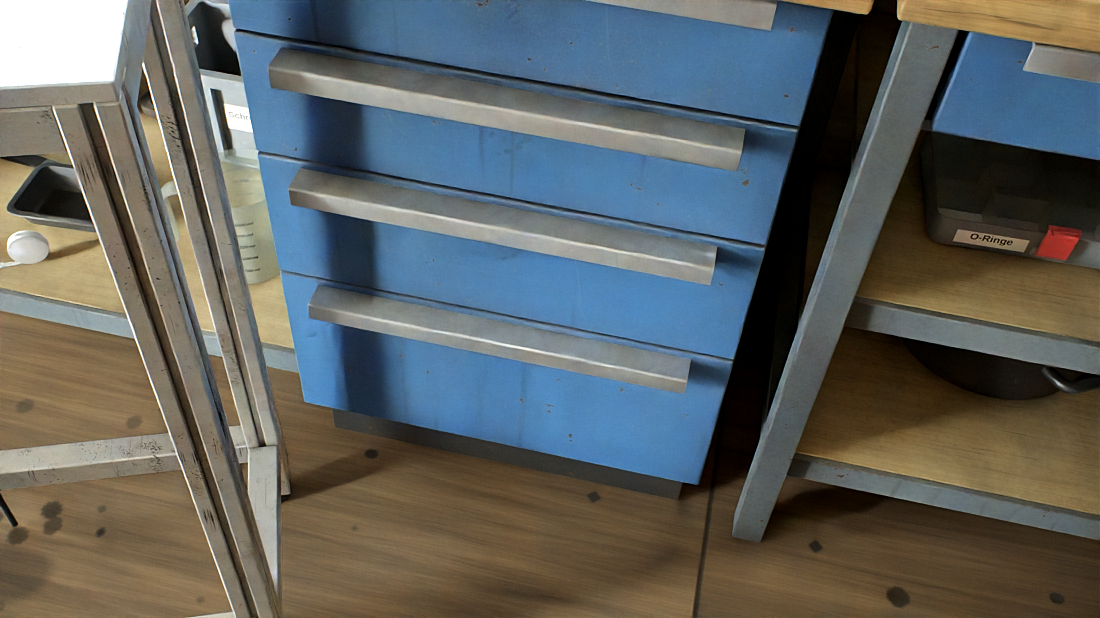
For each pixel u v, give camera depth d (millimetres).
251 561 1063
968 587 1433
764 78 932
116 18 683
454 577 1400
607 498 1496
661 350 1218
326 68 1002
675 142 960
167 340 820
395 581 1392
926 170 1252
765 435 1301
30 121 651
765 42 906
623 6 873
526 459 1505
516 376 1309
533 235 1083
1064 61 825
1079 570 1460
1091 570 1461
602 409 1320
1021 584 1440
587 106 984
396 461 1518
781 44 904
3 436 1510
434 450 1535
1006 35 803
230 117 1592
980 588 1433
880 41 1469
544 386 1312
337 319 1249
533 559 1425
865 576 1435
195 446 921
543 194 1085
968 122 920
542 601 1384
